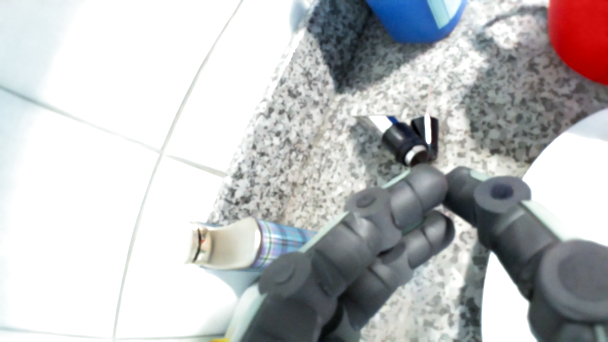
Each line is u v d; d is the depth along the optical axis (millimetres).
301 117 211
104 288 140
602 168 60
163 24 133
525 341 62
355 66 227
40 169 100
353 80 222
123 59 123
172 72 148
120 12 111
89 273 131
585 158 67
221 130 186
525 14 113
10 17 65
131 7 115
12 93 78
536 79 103
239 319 218
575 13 60
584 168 66
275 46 197
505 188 54
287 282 54
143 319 167
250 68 188
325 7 196
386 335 121
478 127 126
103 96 120
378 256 76
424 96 161
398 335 116
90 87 113
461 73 144
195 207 185
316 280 55
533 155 97
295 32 196
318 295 54
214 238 107
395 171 160
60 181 111
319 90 217
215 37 161
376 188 74
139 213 154
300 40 189
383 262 73
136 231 155
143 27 125
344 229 63
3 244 84
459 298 102
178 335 195
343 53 226
